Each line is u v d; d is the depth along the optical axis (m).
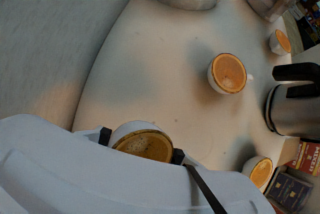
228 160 0.195
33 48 0.085
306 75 0.072
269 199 0.742
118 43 0.219
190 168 0.078
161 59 0.213
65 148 0.052
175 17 0.218
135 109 0.209
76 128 0.212
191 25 0.215
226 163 0.195
